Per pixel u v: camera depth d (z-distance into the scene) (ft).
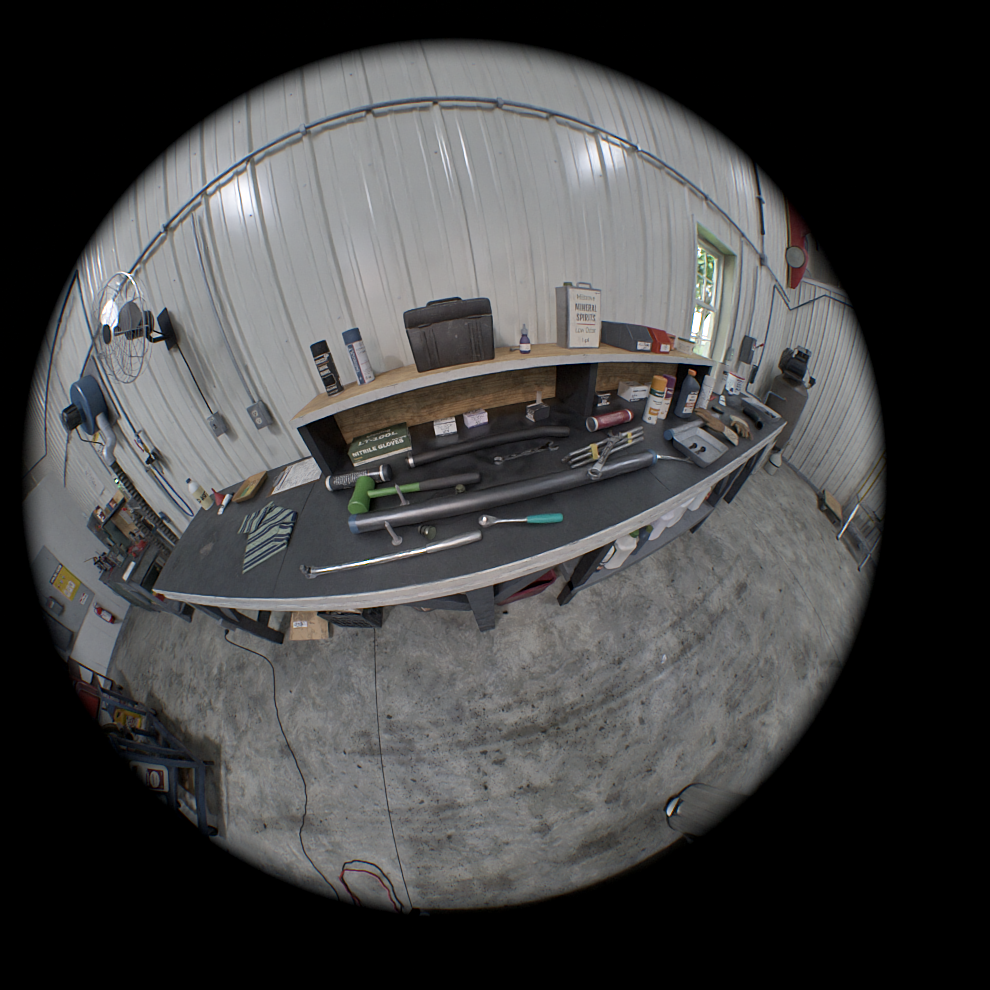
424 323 1.783
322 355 1.920
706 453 1.637
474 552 1.485
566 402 2.965
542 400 3.195
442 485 1.967
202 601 1.472
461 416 3.155
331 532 1.836
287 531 1.891
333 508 2.089
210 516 2.471
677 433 1.905
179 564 1.665
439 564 1.457
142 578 2.263
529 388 3.105
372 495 1.982
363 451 2.533
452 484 1.966
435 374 1.972
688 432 1.885
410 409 3.037
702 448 1.645
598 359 2.048
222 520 2.307
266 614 3.536
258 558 1.673
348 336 1.913
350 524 1.676
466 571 1.385
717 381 2.687
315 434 2.289
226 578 1.492
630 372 3.074
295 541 1.806
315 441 2.268
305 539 1.810
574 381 2.606
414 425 3.200
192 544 1.977
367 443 2.579
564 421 2.615
